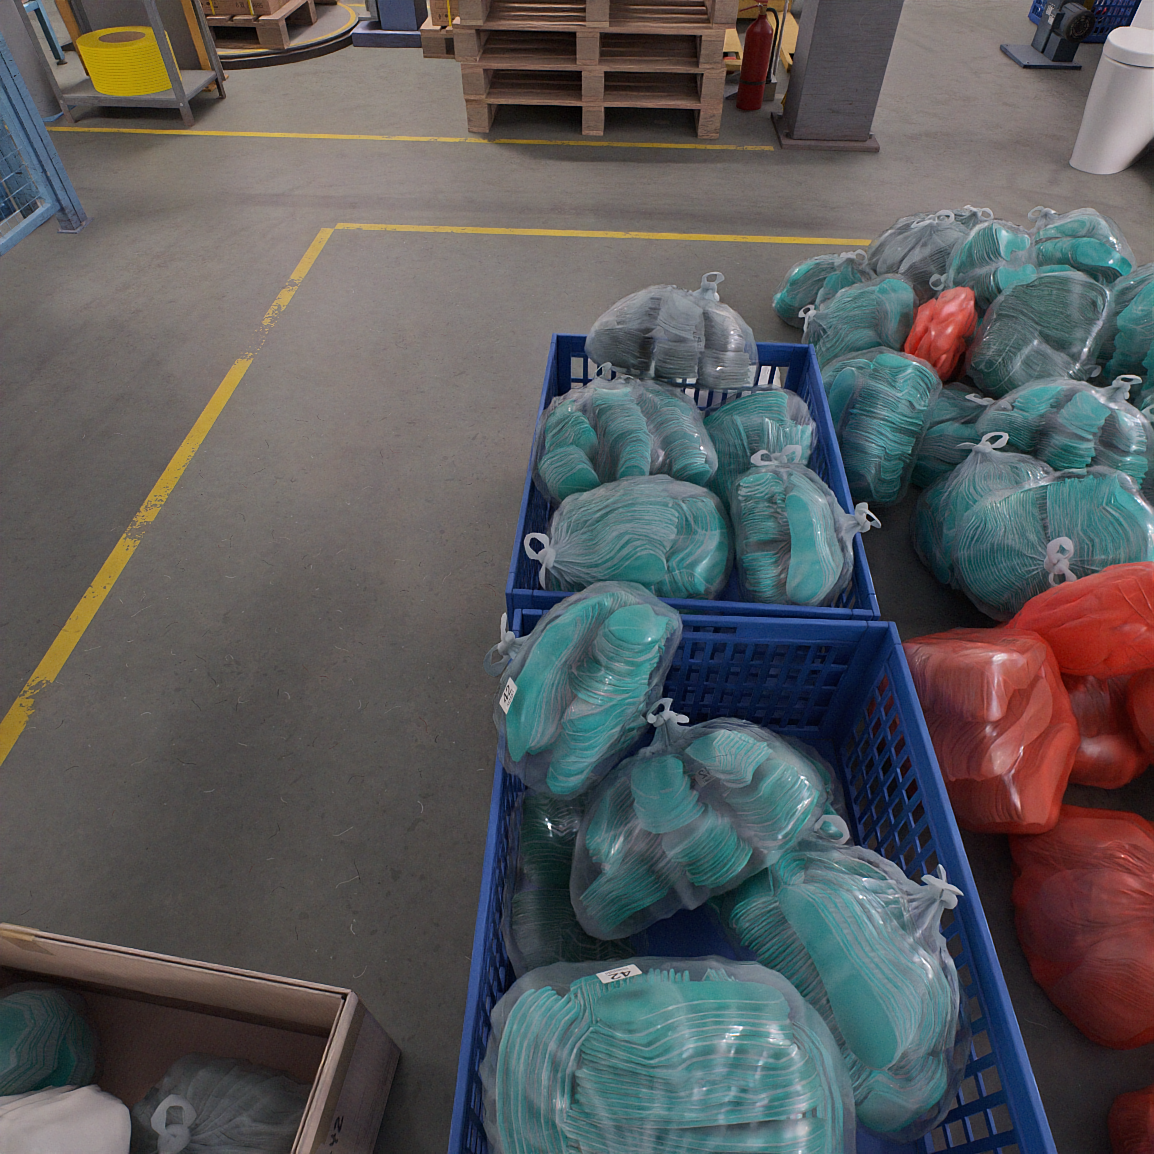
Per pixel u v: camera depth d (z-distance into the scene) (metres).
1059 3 4.373
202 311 2.515
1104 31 4.737
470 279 2.674
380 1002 1.152
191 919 1.230
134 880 1.271
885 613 1.669
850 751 1.441
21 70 3.587
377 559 1.768
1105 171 3.347
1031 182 3.288
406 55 4.514
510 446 2.050
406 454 2.025
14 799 1.366
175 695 1.515
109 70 3.538
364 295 2.593
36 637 1.610
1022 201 3.153
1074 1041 1.123
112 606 1.668
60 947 0.904
